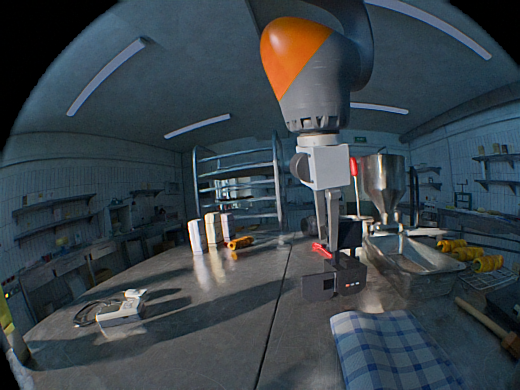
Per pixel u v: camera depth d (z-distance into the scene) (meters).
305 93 0.175
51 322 0.177
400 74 1.276
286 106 0.202
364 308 0.305
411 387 0.128
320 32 0.110
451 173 2.304
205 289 0.430
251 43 0.886
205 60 0.998
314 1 0.068
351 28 0.108
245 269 0.551
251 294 0.397
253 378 0.185
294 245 0.785
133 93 1.162
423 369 0.144
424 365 0.149
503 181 0.988
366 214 6.400
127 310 0.271
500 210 1.277
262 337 0.260
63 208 1.223
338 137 0.225
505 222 0.909
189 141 3.540
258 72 1.384
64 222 1.183
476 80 0.574
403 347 0.189
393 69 1.220
